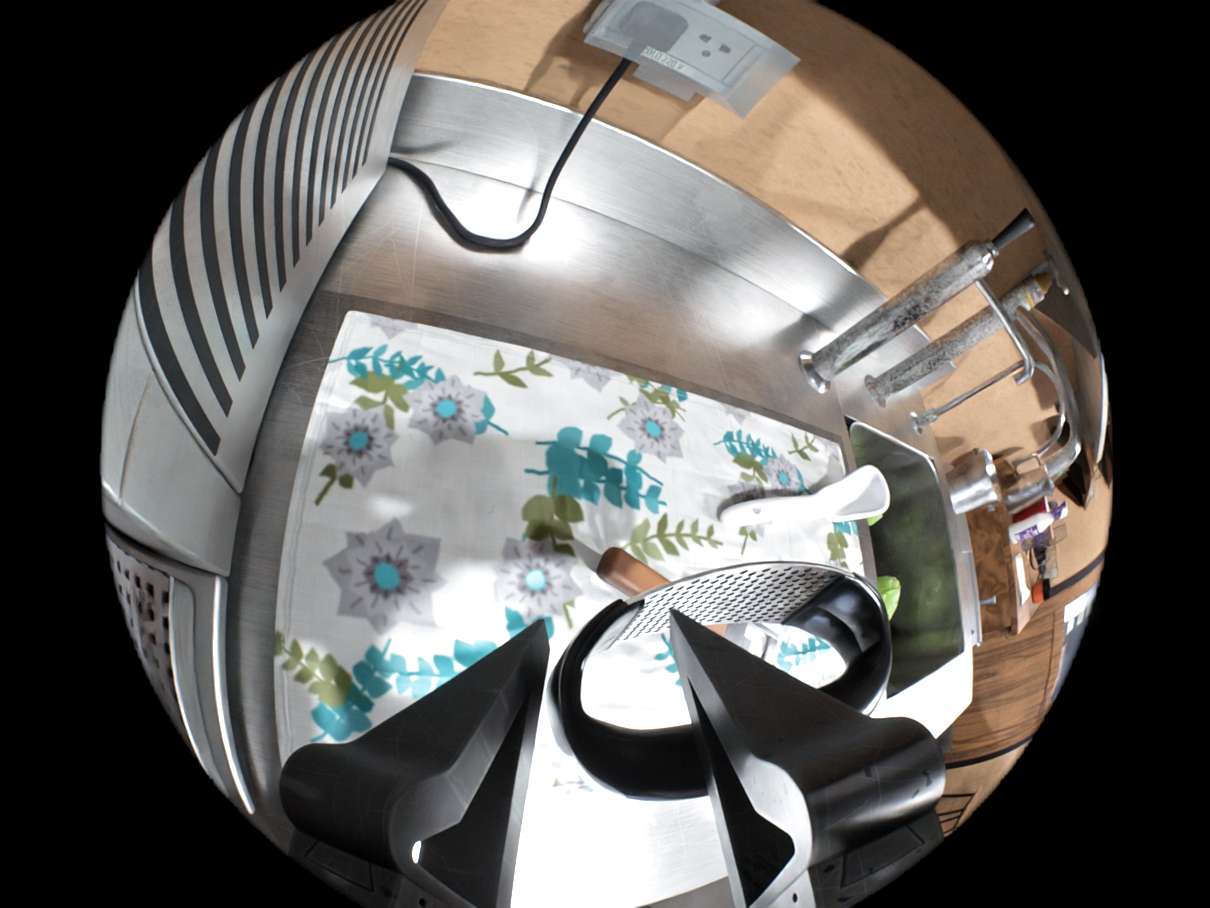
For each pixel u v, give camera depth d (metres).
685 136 0.301
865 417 0.469
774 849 0.052
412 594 0.186
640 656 0.227
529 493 0.234
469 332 0.256
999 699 1.375
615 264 0.347
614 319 0.319
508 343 0.267
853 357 0.385
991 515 0.917
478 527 0.214
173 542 0.082
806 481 0.355
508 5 0.169
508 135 0.283
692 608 0.120
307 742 0.133
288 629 0.150
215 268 0.080
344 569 0.174
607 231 0.362
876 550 0.631
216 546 0.119
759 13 0.168
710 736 0.075
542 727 0.189
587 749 0.077
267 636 0.145
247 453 0.149
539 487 0.238
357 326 0.219
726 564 0.279
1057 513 0.702
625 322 0.324
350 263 0.232
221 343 0.102
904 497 0.600
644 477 0.274
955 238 0.348
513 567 0.215
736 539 0.291
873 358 0.563
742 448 0.328
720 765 0.070
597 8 0.172
